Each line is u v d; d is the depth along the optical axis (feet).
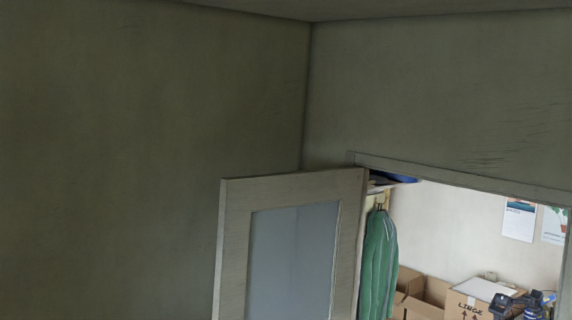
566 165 5.699
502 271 13.034
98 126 6.323
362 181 7.758
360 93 7.828
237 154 7.842
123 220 6.708
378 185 9.072
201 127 7.339
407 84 7.207
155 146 6.885
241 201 6.517
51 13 5.790
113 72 6.363
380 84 7.550
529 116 5.985
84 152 6.247
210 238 7.700
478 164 6.454
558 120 5.753
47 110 5.895
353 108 7.934
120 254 6.742
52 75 5.883
